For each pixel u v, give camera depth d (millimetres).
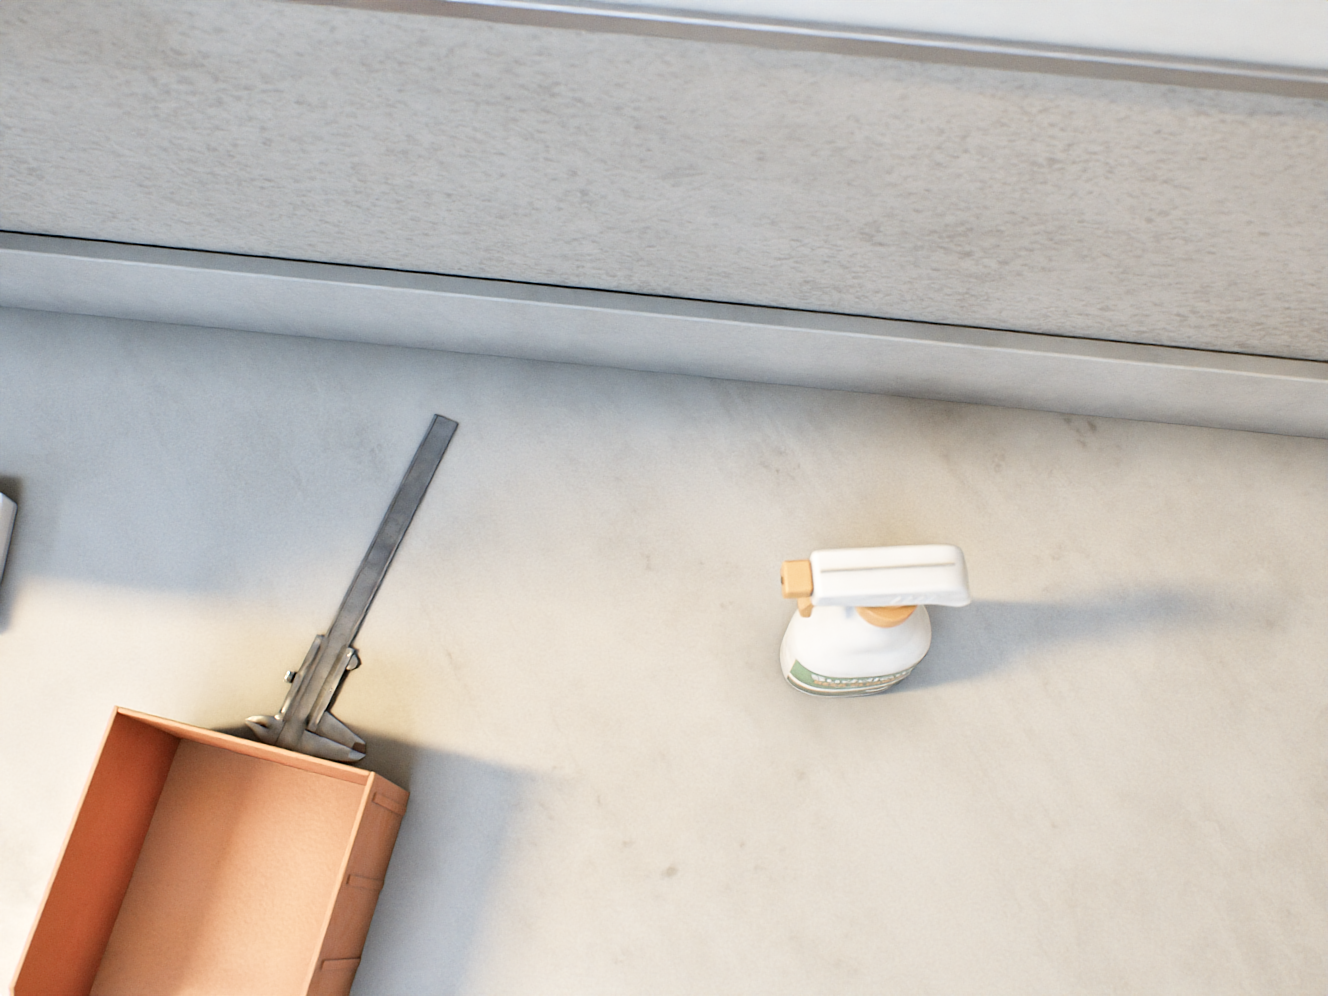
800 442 916
